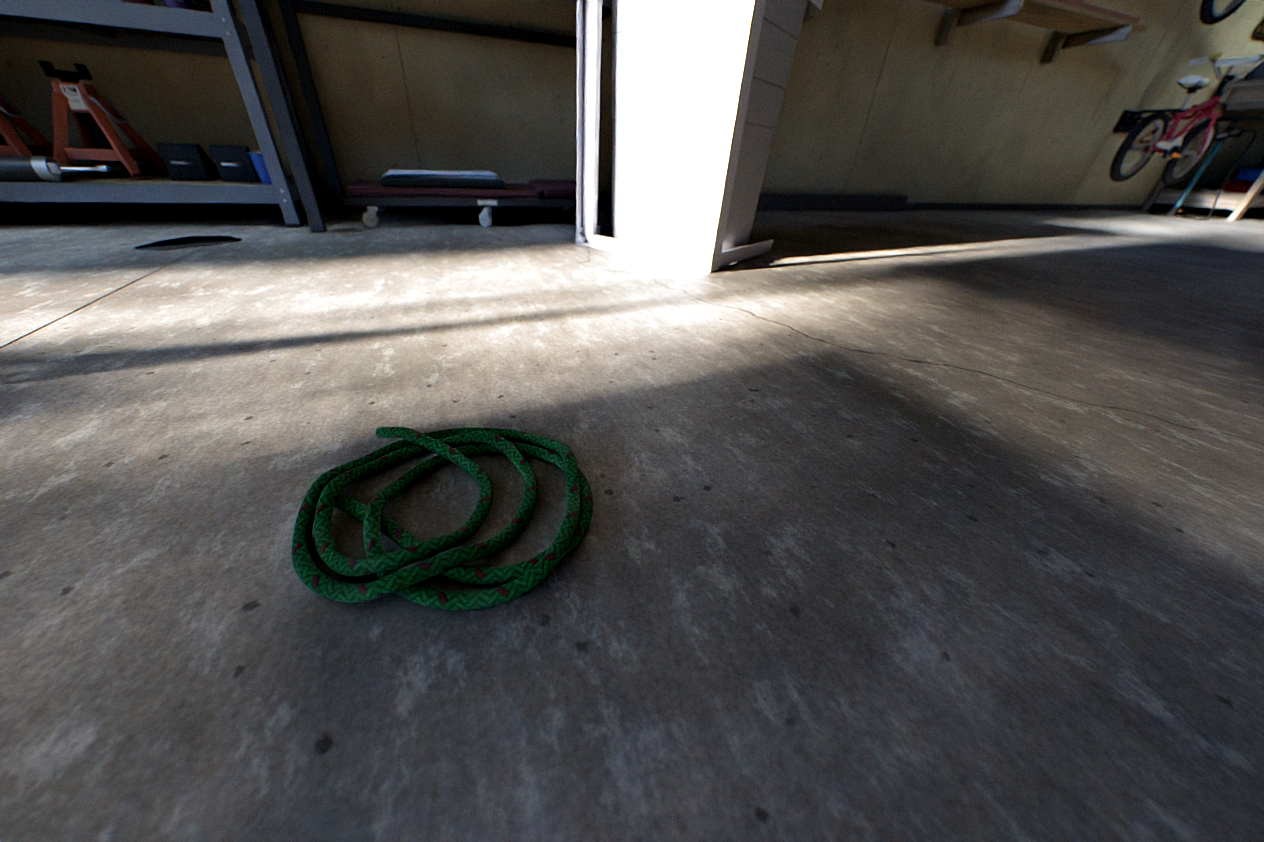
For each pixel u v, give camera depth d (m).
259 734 0.224
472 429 0.448
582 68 1.153
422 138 1.762
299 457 0.415
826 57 2.164
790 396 0.566
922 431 0.507
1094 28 2.391
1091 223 2.678
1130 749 0.236
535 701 0.243
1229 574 0.344
